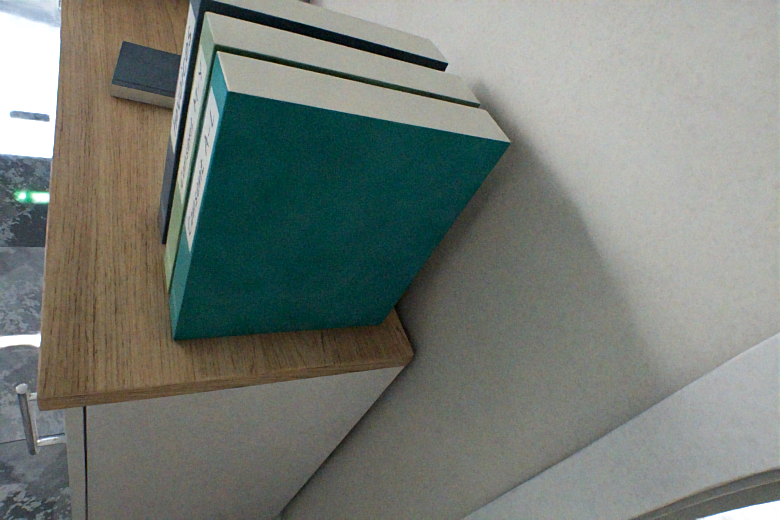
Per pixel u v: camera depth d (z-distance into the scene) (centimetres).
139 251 59.6
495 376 55.4
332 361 60.1
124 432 55.8
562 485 45.9
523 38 51.7
